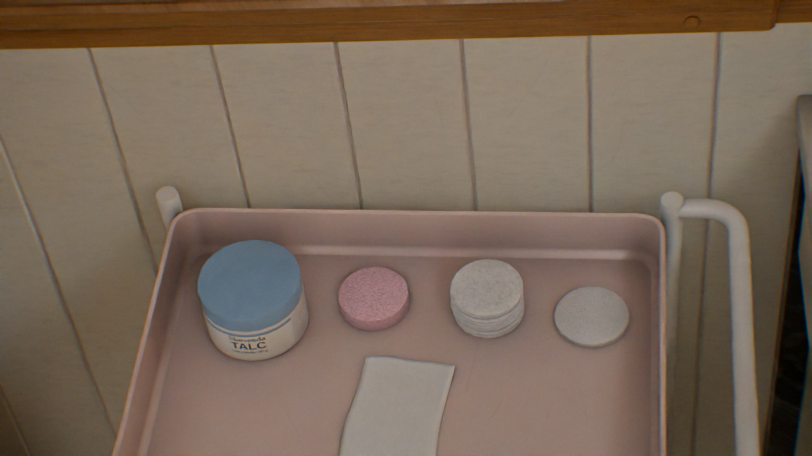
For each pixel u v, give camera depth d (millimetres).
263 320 1286
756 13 1242
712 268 1476
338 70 1331
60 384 1670
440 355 1310
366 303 1332
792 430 1595
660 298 1271
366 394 1291
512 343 1311
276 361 1321
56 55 1333
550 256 1364
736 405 1196
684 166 1382
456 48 1300
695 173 1387
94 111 1377
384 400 1286
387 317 1322
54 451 1761
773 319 1523
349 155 1398
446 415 1273
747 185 1394
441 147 1383
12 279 1549
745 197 1405
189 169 1422
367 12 1253
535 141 1371
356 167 1410
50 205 1469
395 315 1326
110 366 1642
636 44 1285
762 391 1606
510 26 1266
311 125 1373
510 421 1264
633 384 1276
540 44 1292
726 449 1681
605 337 1301
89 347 1621
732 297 1259
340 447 1260
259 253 1324
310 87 1341
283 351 1322
